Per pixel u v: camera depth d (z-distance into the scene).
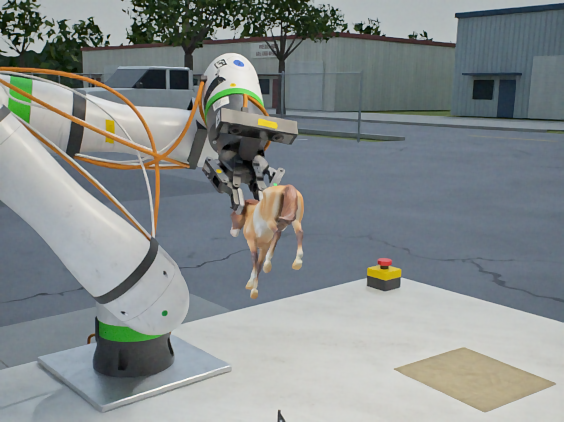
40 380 1.259
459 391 1.246
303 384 1.260
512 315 1.684
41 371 1.298
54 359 1.324
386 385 1.265
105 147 1.203
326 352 1.415
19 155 0.966
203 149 1.248
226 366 1.304
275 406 1.171
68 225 1.005
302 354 1.401
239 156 1.053
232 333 1.513
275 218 0.883
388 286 1.860
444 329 1.571
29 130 1.072
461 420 1.140
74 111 1.149
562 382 1.303
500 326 1.602
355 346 1.452
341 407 1.173
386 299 1.786
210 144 1.125
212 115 1.111
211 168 1.026
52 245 1.026
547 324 1.626
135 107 1.159
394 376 1.305
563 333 1.568
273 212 0.882
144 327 1.077
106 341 1.258
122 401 1.159
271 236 0.942
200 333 1.509
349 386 1.256
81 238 1.012
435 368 1.345
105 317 1.249
